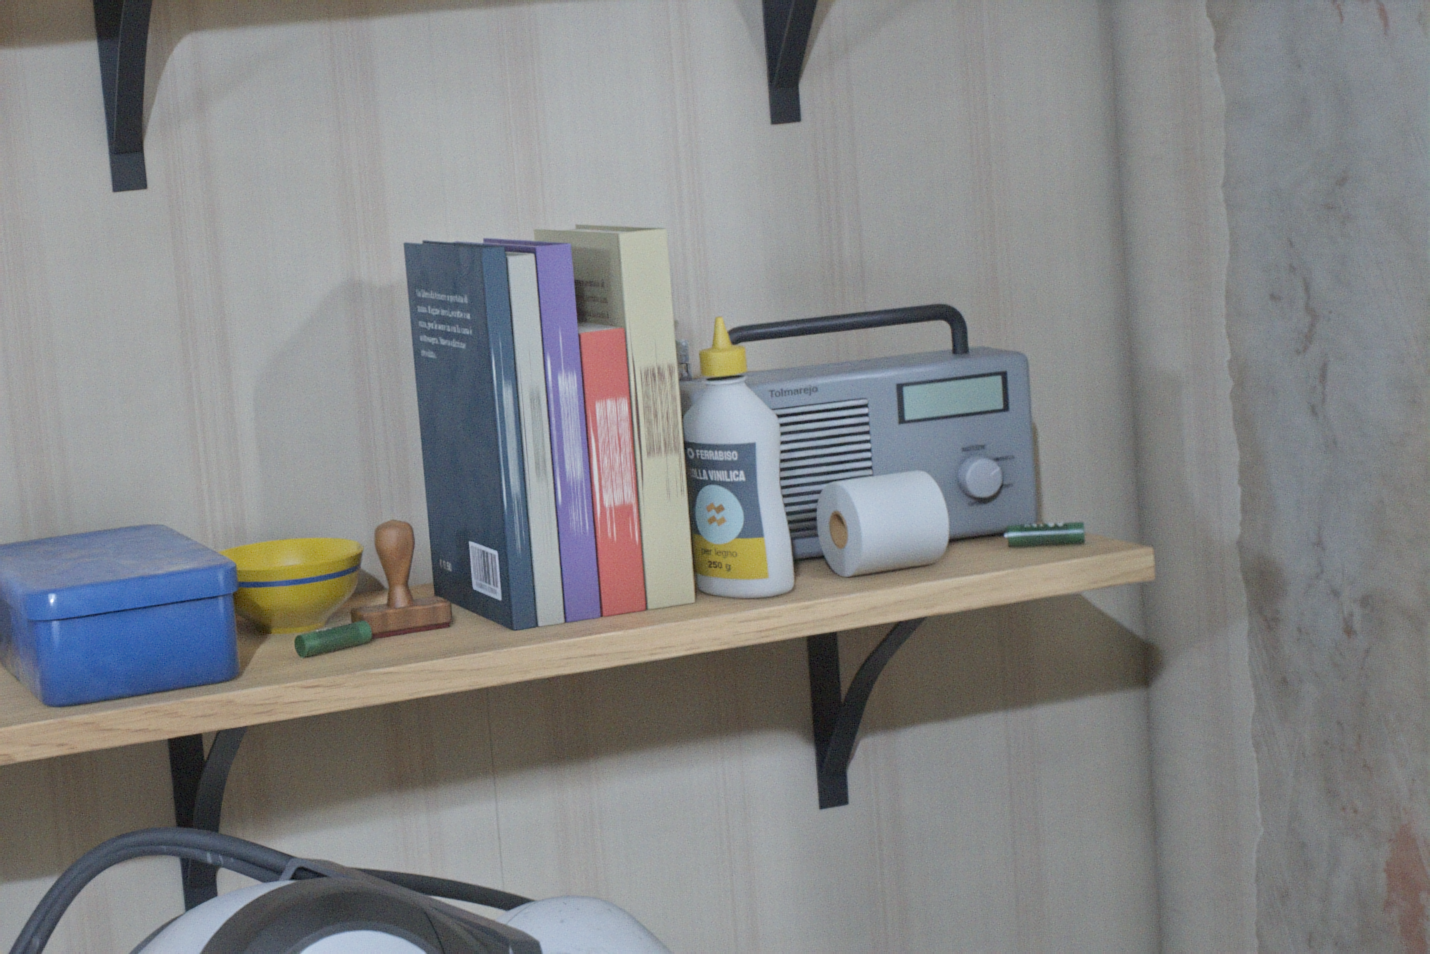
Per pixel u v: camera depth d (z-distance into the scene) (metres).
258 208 1.783
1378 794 1.773
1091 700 2.002
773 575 1.674
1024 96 1.940
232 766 1.814
